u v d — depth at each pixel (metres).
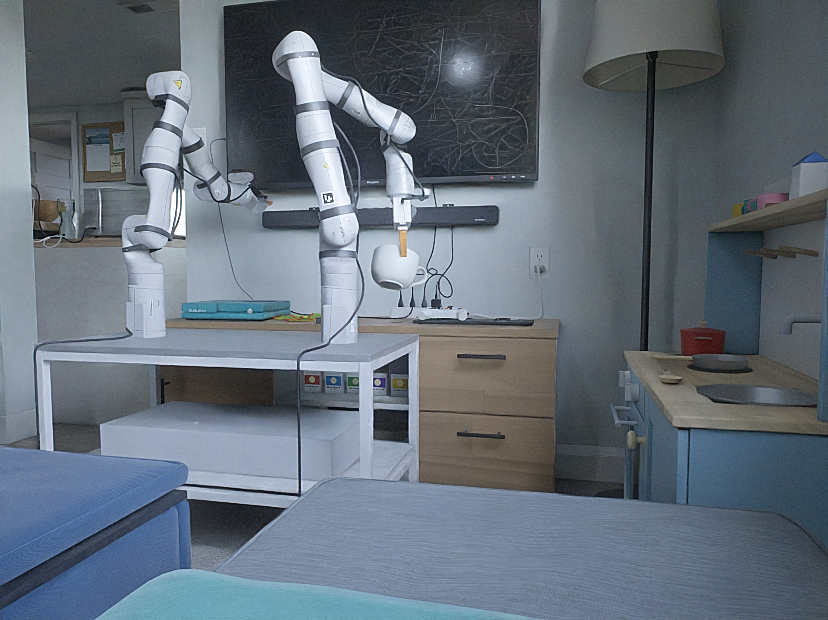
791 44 1.349
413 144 2.141
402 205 1.615
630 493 1.486
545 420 1.776
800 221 1.146
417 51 2.115
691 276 2.044
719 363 1.188
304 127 1.499
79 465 0.973
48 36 3.746
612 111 2.065
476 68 2.074
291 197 2.349
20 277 2.664
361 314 2.318
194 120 2.420
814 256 1.114
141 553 0.898
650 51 1.793
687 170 2.025
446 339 1.826
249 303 2.026
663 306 2.071
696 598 0.534
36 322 2.749
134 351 1.482
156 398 1.983
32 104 5.269
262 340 1.629
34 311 2.737
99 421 2.906
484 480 1.829
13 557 0.684
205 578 0.536
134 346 1.499
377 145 2.171
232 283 2.431
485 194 2.181
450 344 1.824
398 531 0.670
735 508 0.765
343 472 1.545
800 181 0.988
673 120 2.024
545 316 2.162
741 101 1.727
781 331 0.955
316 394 2.060
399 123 1.617
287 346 1.498
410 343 1.712
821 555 0.624
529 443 1.791
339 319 1.551
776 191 1.336
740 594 0.538
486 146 2.084
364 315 2.315
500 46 2.051
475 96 2.081
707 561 0.586
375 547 0.628
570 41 2.080
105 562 0.827
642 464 1.197
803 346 1.171
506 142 2.068
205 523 1.785
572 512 0.719
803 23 1.282
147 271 1.682
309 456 1.478
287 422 1.632
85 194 2.928
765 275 1.399
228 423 1.622
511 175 2.072
